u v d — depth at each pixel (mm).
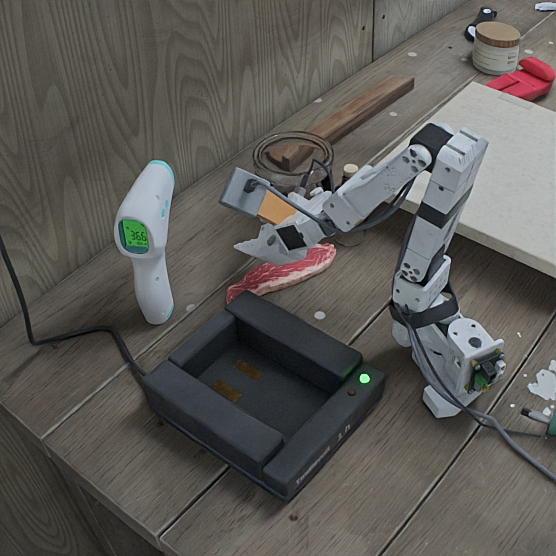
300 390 705
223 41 893
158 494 639
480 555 582
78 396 721
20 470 924
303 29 1013
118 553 1119
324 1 1021
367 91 1105
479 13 1350
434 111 1079
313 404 693
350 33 1113
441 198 577
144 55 798
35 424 696
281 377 717
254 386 710
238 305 735
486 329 768
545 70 1076
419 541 596
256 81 983
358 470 653
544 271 759
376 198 624
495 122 941
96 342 772
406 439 675
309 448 625
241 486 645
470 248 860
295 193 752
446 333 679
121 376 738
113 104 795
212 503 632
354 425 676
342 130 1019
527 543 586
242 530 612
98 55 744
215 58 896
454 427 681
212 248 873
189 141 929
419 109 1084
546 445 658
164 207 718
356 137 1031
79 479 670
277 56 994
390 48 1233
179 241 884
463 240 870
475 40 1153
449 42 1251
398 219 900
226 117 967
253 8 908
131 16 754
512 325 771
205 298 817
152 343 772
